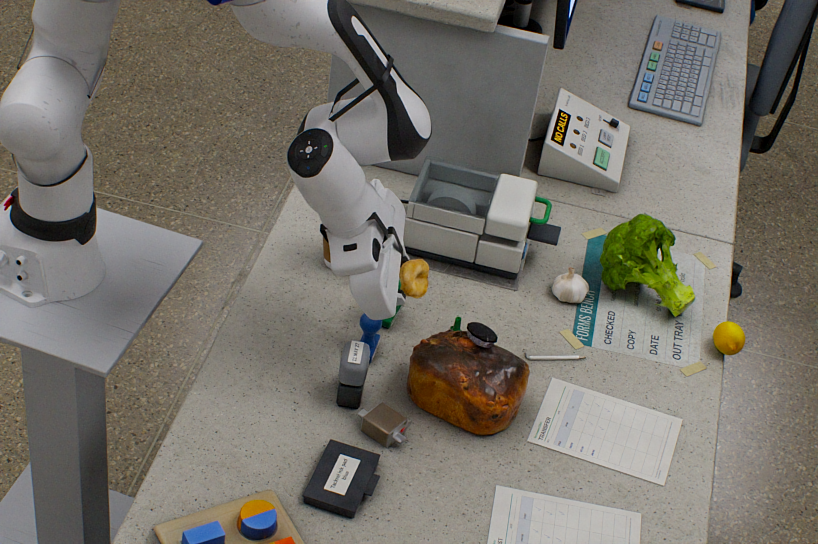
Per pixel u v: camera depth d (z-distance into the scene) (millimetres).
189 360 3184
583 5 3131
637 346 2278
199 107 3950
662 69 2932
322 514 1933
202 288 3374
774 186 4010
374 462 1996
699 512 2019
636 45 3024
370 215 1963
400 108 1915
